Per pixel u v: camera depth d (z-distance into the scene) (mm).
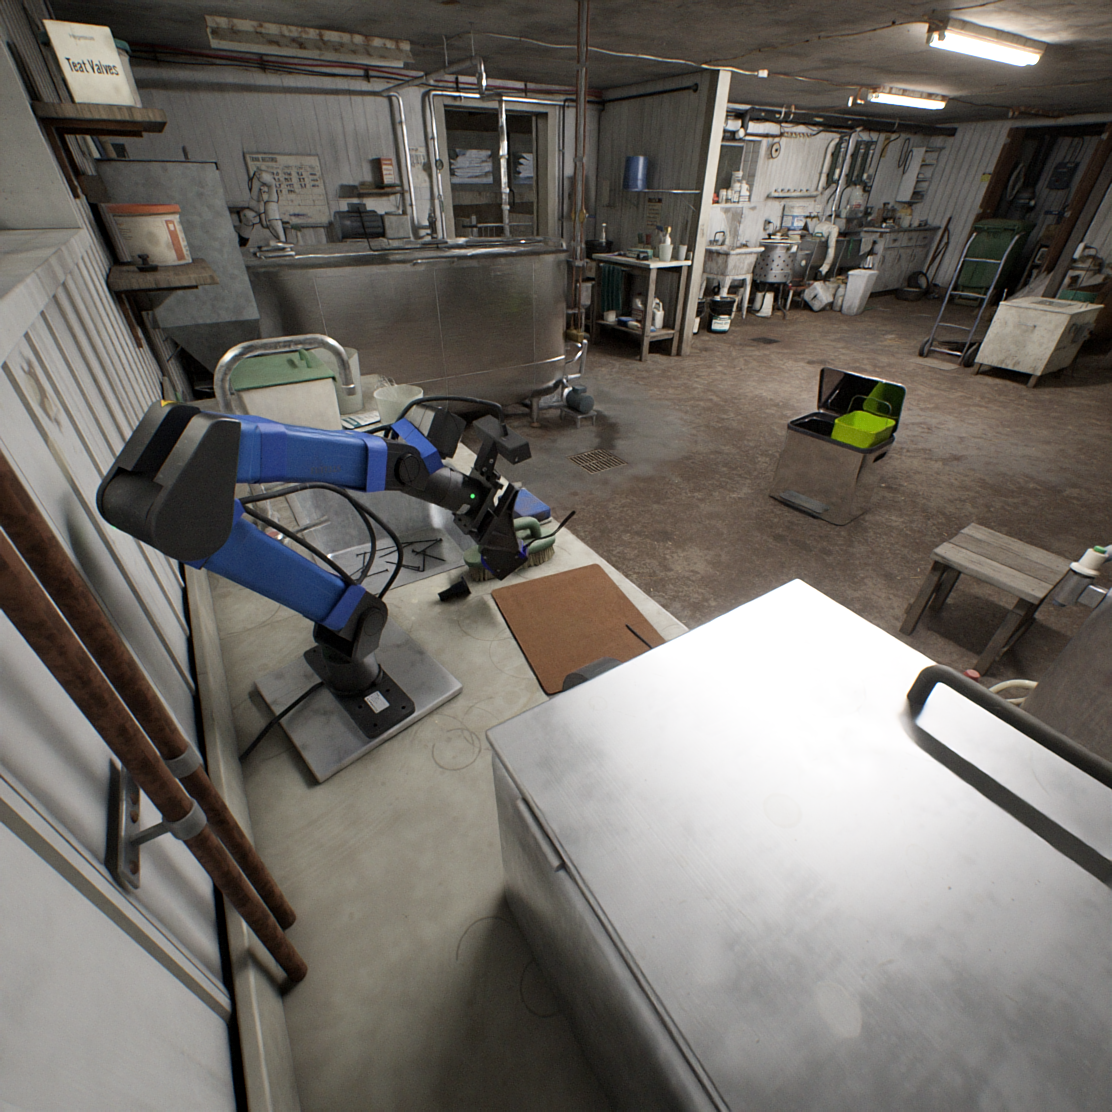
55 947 238
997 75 4549
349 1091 421
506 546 825
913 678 446
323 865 559
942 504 3063
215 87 4024
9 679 277
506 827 420
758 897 308
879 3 2778
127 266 1367
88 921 269
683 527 2837
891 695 431
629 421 4092
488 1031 451
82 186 1303
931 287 8883
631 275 5846
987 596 2379
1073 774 374
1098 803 356
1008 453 3656
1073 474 3396
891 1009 266
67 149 1262
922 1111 237
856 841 334
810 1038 257
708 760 381
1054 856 328
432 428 692
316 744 664
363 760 661
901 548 2688
